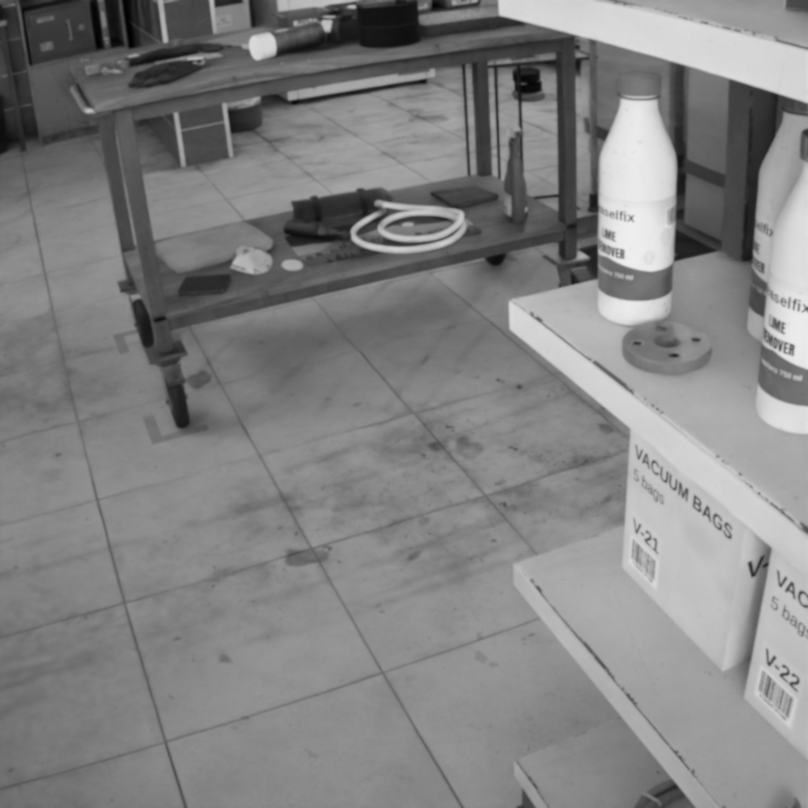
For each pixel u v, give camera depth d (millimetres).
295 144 4861
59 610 1966
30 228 4110
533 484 2241
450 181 3191
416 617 1892
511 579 1967
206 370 2834
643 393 847
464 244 2703
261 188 4275
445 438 2434
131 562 2093
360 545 2097
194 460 2427
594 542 1220
